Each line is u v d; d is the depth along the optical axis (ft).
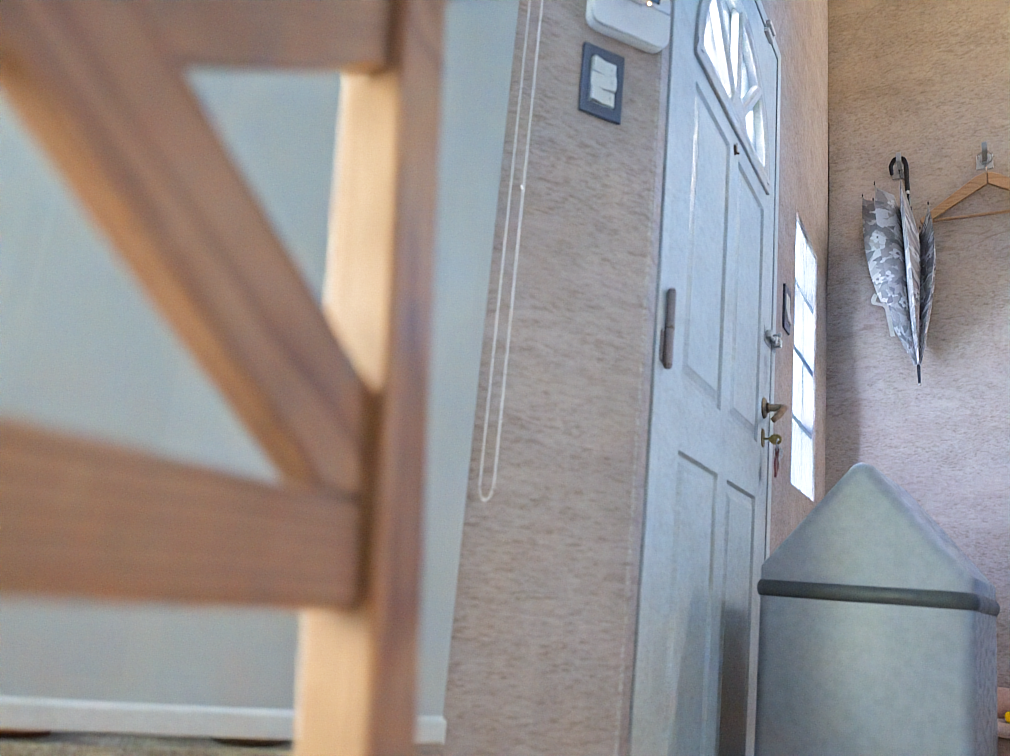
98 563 0.783
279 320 1.060
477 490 3.954
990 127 9.563
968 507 8.750
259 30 1.084
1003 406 8.829
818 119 9.818
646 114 4.771
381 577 1.169
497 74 4.213
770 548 6.997
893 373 9.405
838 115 10.413
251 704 3.250
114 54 0.856
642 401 4.448
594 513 4.207
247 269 1.014
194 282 0.932
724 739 5.678
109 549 0.796
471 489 3.942
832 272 9.982
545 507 4.094
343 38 1.264
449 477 3.758
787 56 8.274
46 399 3.112
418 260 1.345
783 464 7.526
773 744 5.172
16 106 0.795
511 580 3.955
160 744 3.229
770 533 7.009
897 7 10.403
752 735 6.349
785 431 7.637
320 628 1.175
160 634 3.152
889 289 9.313
